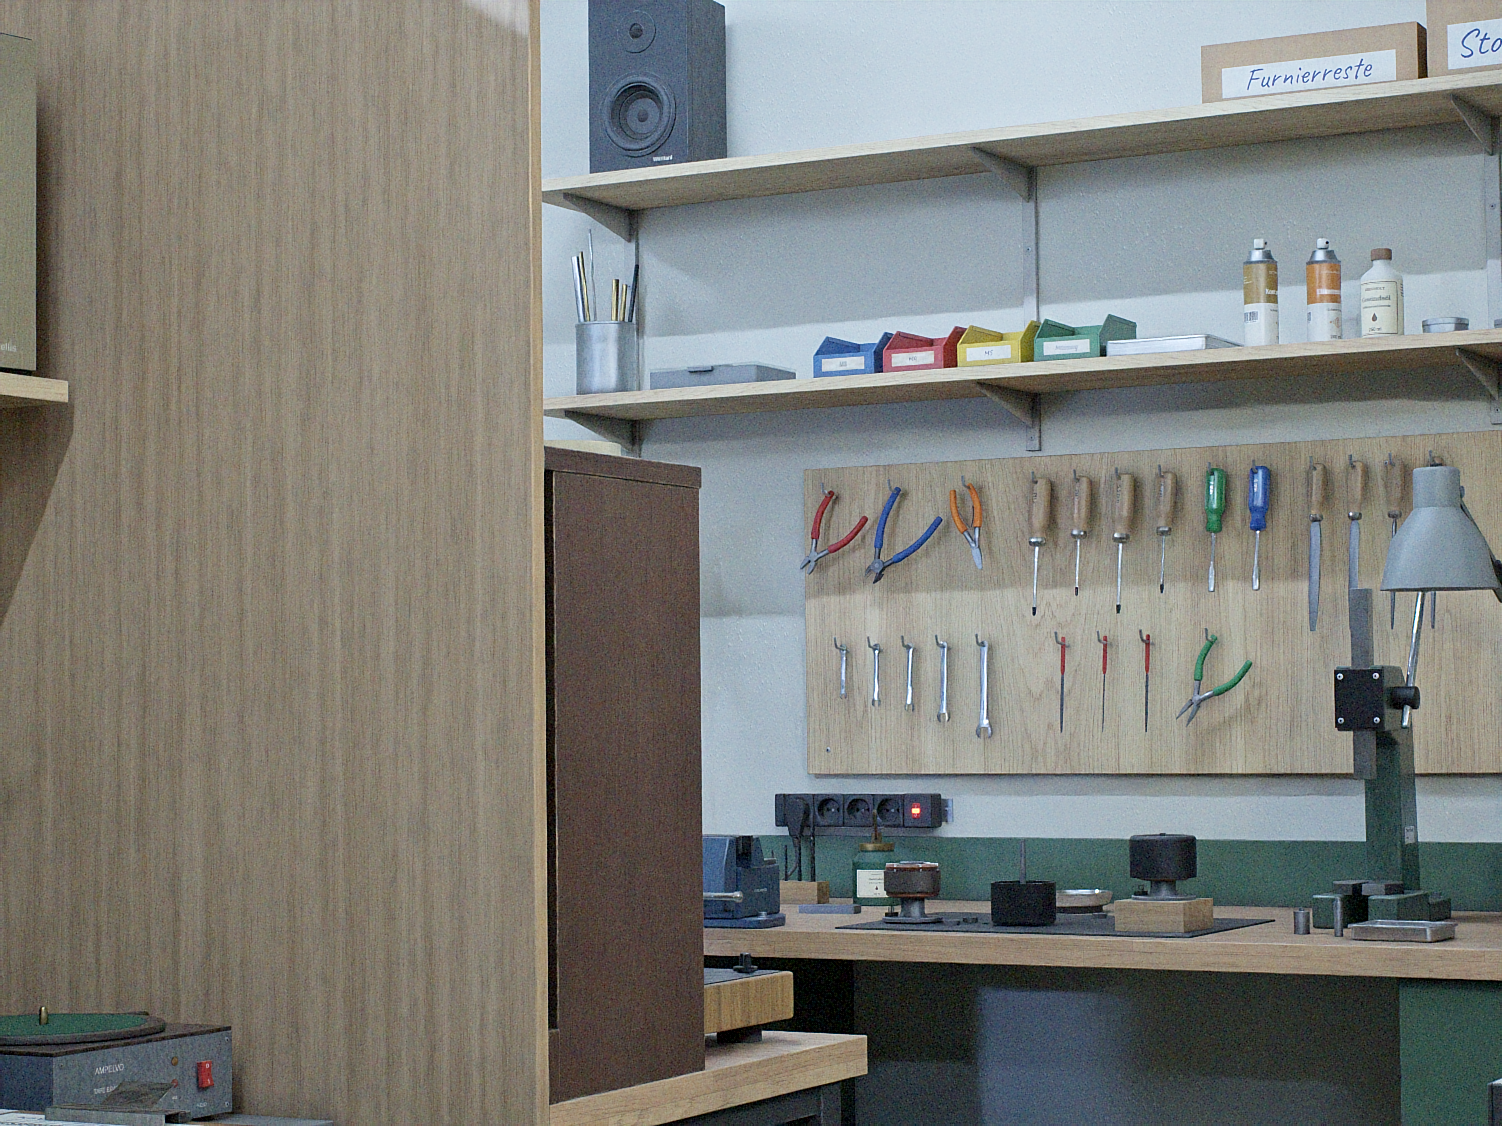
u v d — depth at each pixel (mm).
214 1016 2579
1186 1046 4572
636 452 5075
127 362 2656
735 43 5029
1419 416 4438
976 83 4810
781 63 4984
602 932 2520
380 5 2538
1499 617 4346
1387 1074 4420
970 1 4821
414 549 2498
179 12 2643
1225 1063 4541
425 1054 2472
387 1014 2492
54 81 2710
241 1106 2561
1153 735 4595
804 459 4933
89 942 2649
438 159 2502
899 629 4812
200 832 2594
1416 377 4442
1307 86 4307
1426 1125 3709
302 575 2553
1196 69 4630
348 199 2546
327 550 2541
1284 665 4499
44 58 2717
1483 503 4364
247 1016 2562
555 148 5194
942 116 4837
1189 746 4566
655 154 4857
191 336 2622
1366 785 4152
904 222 4862
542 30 5217
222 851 2582
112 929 2637
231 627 2587
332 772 2529
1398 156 4469
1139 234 4664
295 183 2574
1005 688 4718
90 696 2660
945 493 4782
